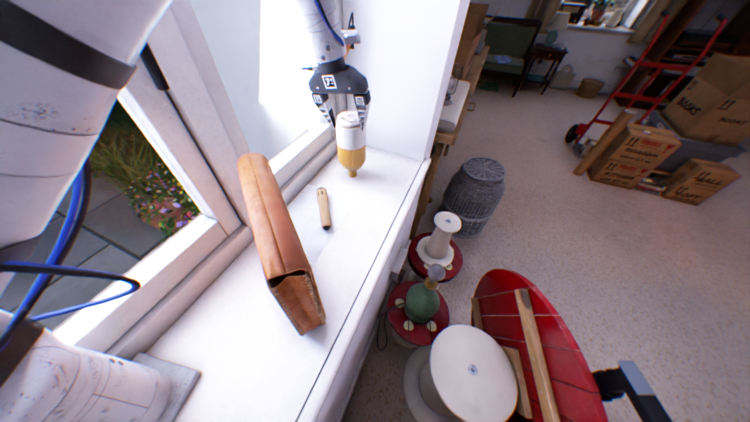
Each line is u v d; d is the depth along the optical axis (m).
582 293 1.442
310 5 0.411
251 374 0.409
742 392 1.128
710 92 1.815
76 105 0.139
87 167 0.210
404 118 0.772
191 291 0.478
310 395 0.393
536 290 0.723
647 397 0.451
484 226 1.783
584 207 1.946
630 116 1.808
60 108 0.134
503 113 3.097
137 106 0.323
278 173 0.630
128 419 0.311
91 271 0.191
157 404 0.351
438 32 0.586
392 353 1.200
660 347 1.250
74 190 0.205
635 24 3.109
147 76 0.319
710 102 1.790
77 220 0.212
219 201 0.486
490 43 3.536
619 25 3.259
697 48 2.746
